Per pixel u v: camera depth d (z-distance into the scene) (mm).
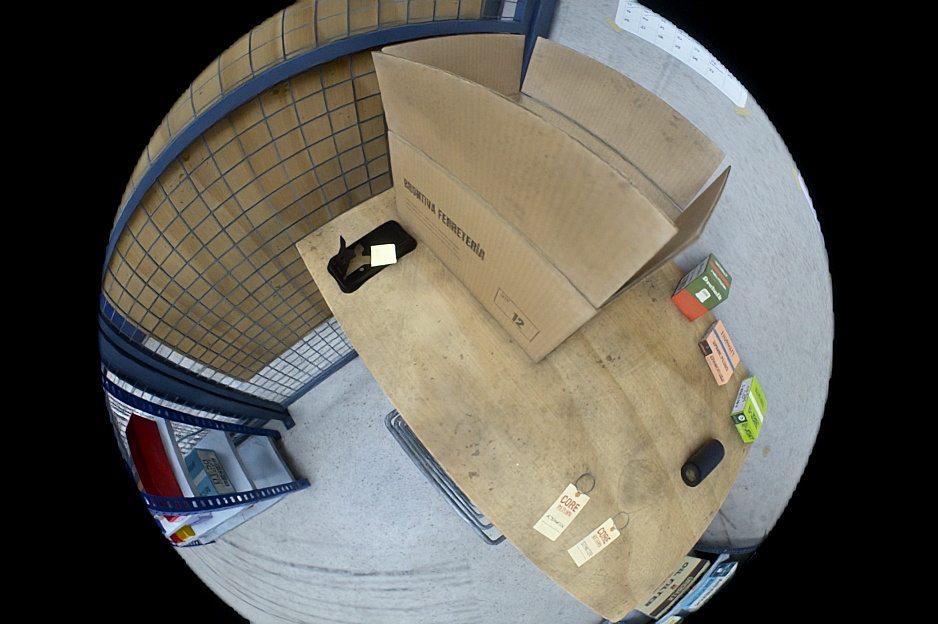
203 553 709
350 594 883
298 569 891
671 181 319
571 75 316
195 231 343
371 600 885
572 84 329
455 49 272
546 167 186
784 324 339
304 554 937
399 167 383
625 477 384
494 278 380
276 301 675
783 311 333
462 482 372
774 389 408
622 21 229
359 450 1174
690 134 242
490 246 339
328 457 1144
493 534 1085
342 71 314
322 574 907
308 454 1136
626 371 447
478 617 892
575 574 320
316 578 890
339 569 937
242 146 291
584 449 399
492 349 442
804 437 259
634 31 236
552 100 379
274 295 653
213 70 112
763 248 333
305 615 744
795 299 286
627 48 295
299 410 1202
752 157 243
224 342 613
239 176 346
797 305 283
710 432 416
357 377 1287
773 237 294
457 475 375
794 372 326
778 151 152
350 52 264
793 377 331
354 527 1039
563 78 331
